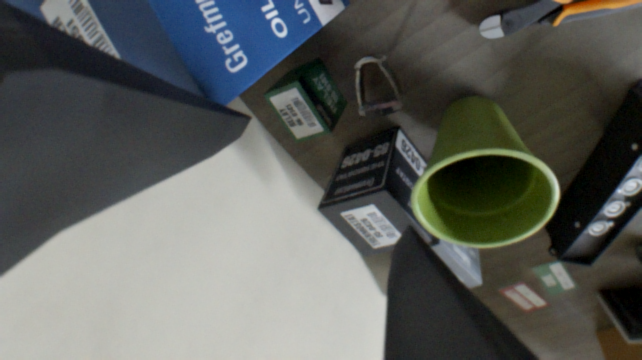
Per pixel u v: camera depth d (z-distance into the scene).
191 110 0.064
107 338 0.128
